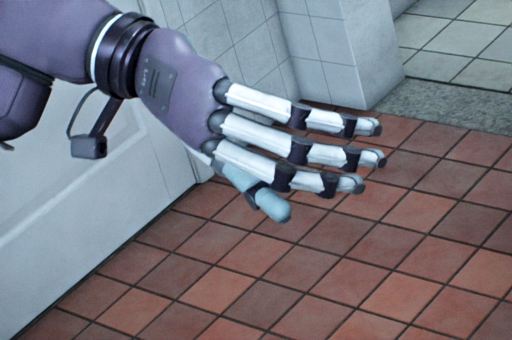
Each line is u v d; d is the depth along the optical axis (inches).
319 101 153.14
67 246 131.46
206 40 140.90
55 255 130.44
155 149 138.54
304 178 34.84
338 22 143.58
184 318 124.17
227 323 121.87
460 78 149.76
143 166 137.65
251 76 147.47
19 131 39.06
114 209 135.54
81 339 125.39
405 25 164.65
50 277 130.43
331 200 135.09
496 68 149.64
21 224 126.83
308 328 118.24
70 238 131.58
